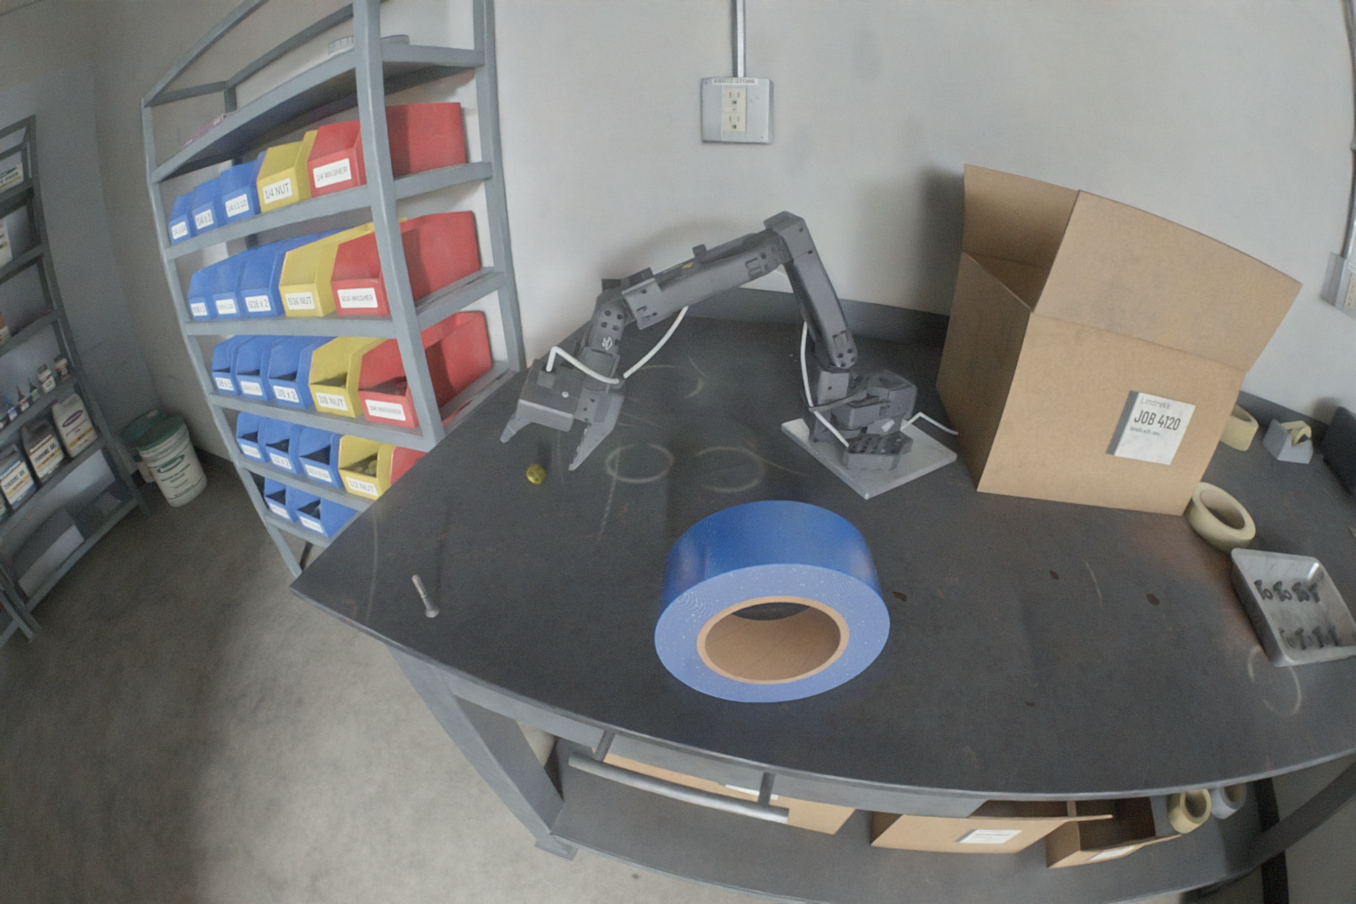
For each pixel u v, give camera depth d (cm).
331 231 100.9
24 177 73.4
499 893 79.4
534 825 77.1
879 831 71.0
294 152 73.3
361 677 121.9
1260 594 30.9
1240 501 44.8
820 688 30.5
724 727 30.2
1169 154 50.3
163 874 55.4
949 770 26.2
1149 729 24.9
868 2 56.0
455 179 75.7
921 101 62.8
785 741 29.2
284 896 66.0
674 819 80.2
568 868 85.9
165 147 104.2
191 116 94.9
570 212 89.7
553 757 90.2
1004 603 37.0
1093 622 34.1
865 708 30.7
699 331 85.6
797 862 72.2
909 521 46.0
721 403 64.8
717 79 65.6
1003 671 31.7
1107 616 34.3
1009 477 47.6
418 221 92.6
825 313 42.3
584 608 38.4
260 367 108.3
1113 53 45.6
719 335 84.0
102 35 74.7
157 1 67.5
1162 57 41.5
